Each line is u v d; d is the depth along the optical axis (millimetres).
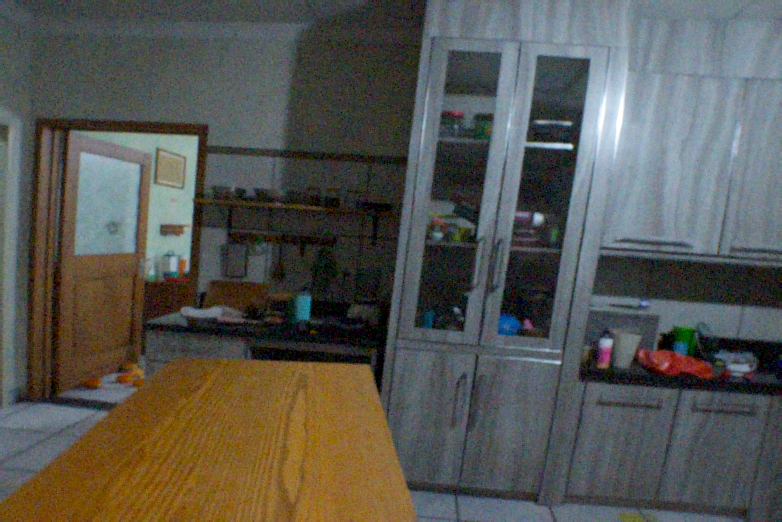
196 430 901
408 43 2701
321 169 2819
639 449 2249
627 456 2256
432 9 2096
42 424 2784
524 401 2252
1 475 2217
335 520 647
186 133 2933
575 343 2207
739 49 2275
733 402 2195
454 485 2360
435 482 2324
